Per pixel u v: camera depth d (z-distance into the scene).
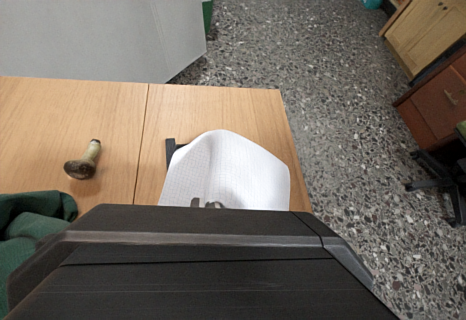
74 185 0.267
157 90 0.362
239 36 1.796
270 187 0.218
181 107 0.352
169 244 0.060
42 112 0.310
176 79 1.447
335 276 0.053
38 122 0.301
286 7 2.158
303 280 0.050
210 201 0.135
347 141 1.400
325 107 1.527
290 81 1.610
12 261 0.154
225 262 0.055
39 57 0.749
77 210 0.246
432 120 1.379
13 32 0.667
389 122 1.549
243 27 1.870
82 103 0.327
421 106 1.445
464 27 1.440
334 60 1.828
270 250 0.062
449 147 1.358
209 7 1.559
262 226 0.072
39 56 0.748
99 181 0.273
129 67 1.067
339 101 1.580
